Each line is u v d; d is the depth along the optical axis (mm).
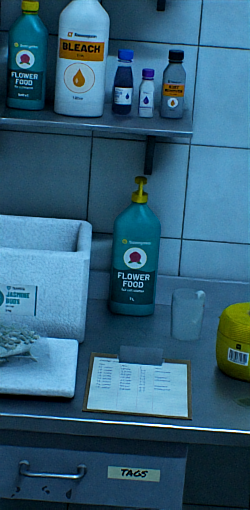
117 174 2956
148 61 2887
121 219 2890
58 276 2724
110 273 2936
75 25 2719
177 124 2778
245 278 3018
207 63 2886
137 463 2482
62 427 2448
